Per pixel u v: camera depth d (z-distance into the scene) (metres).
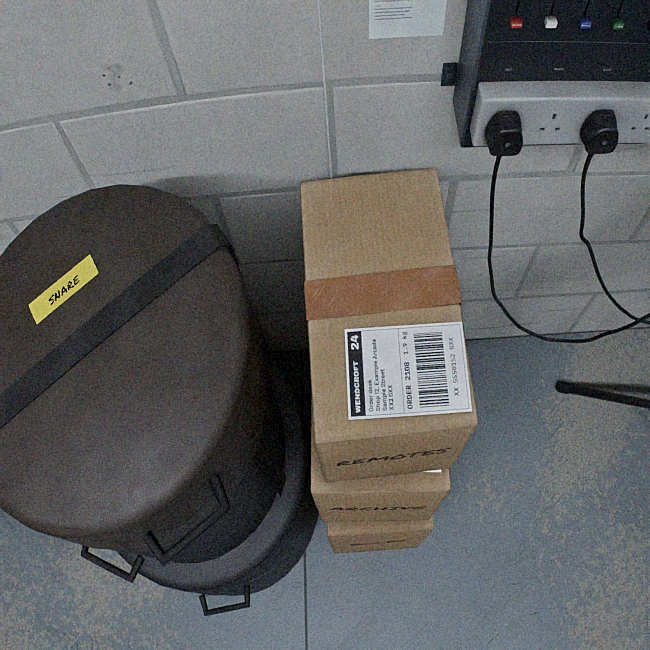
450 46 0.782
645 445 1.492
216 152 0.958
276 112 0.886
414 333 0.716
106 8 0.706
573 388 1.518
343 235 0.774
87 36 0.740
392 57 0.799
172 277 0.699
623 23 0.619
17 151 0.922
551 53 0.677
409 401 0.686
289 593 1.441
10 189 1.005
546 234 1.191
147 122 0.889
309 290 0.747
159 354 0.667
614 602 1.360
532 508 1.465
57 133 0.895
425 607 1.403
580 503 1.457
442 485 0.865
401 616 1.400
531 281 1.362
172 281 0.697
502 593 1.398
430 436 0.697
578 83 0.711
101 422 0.643
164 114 0.877
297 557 1.398
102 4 0.700
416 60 0.804
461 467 1.520
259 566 1.076
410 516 1.085
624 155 0.970
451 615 1.390
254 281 1.330
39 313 0.699
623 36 0.647
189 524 0.737
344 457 0.751
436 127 0.922
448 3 0.721
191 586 1.052
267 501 1.032
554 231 1.182
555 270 1.320
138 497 0.610
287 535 1.112
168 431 0.634
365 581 1.438
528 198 1.085
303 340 1.614
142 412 0.644
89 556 0.861
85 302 0.699
